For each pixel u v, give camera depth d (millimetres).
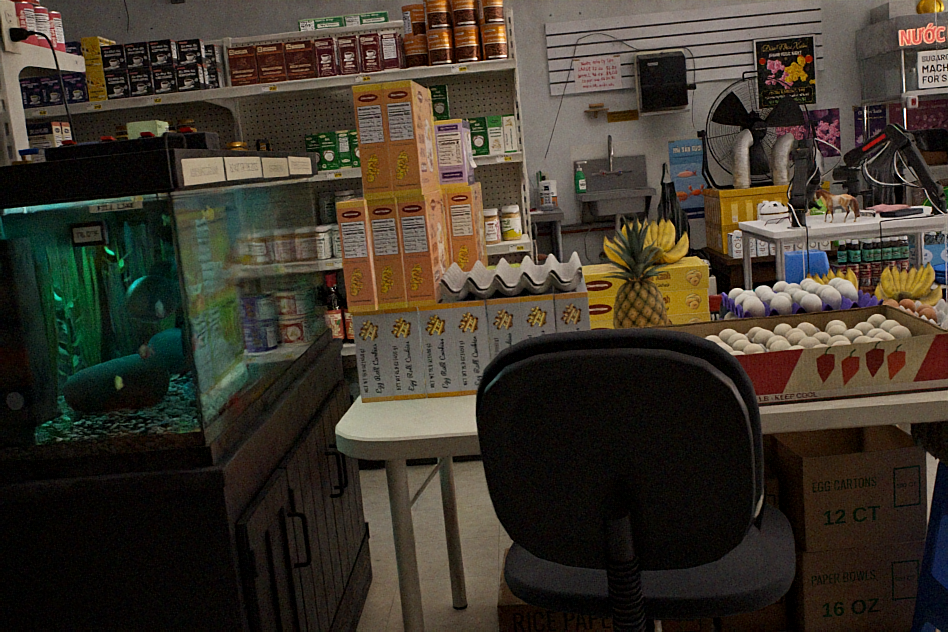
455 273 2238
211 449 1681
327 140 3895
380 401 2099
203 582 1705
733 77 6081
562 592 1604
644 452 1418
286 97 4250
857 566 2342
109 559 1703
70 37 6182
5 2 2126
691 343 1342
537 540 1522
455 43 3798
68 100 3853
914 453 2301
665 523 1465
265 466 1955
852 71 6071
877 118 6108
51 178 1602
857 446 2689
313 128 4267
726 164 6185
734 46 6051
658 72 5877
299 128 4269
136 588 1710
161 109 4274
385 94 1973
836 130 6129
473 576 2946
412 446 1807
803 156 4405
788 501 2430
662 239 2503
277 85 3798
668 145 6171
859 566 2342
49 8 6157
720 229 5769
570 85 6119
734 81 6103
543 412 1428
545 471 1474
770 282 5920
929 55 5394
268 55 3800
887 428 2513
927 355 1755
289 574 2005
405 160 1992
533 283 2045
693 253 5723
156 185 1599
